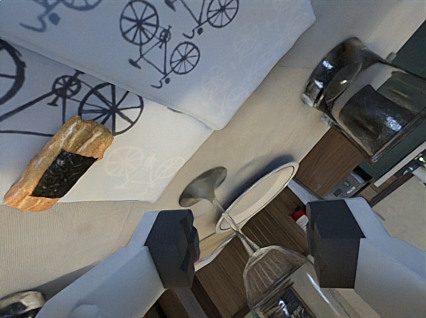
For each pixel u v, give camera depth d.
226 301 1.977
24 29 0.081
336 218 0.064
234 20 0.135
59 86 0.113
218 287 2.034
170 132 0.182
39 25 0.083
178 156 0.206
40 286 0.250
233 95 0.183
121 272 0.062
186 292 1.969
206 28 0.130
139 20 0.107
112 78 0.116
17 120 0.112
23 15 0.079
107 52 0.105
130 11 0.102
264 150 0.356
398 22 0.314
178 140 0.192
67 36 0.091
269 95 0.250
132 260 0.064
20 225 0.172
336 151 0.817
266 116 0.280
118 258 0.065
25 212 0.166
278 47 0.172
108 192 0.184
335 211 0.066
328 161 0.843
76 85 0.119
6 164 0.121
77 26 0.091
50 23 0.084
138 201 0.227
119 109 0.144
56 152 0.122
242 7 0.132
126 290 0.064
